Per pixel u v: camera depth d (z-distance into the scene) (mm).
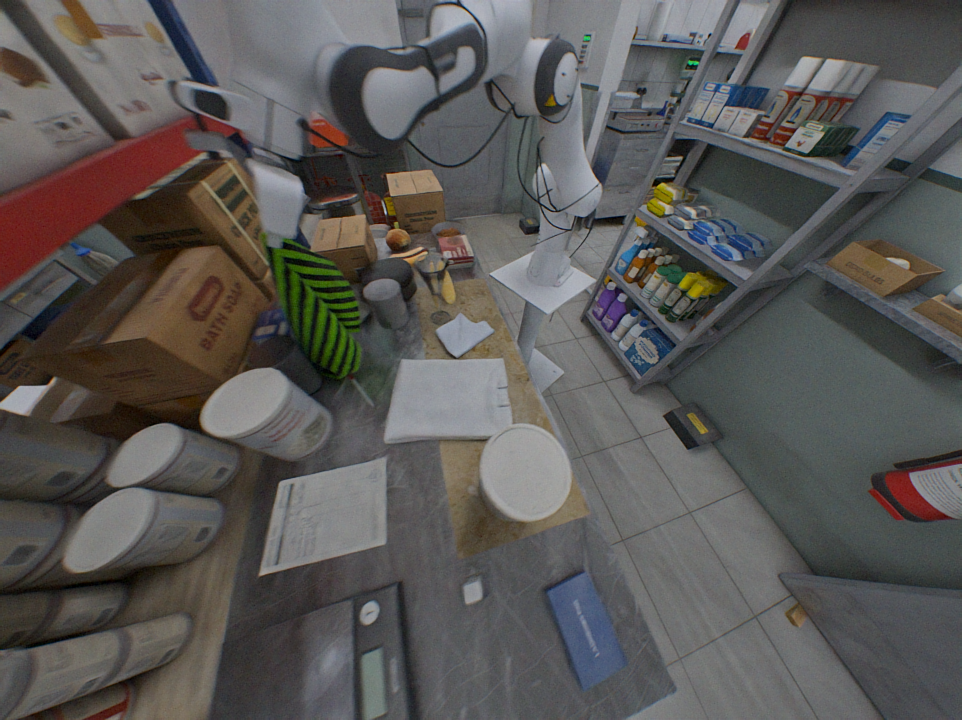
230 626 336
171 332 417
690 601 951
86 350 365
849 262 673
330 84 268
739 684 810
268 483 454
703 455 1306
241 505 539
